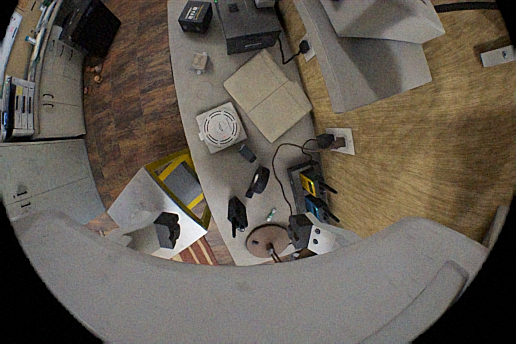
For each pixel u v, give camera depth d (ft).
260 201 1.609
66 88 2.595
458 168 0.275
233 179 1.578
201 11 1.360
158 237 0.199
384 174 0.801
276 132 1.587
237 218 1.190
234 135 1.473
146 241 0.174
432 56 0.351
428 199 0.439
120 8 3.938
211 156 1.555
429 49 0.354
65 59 2.398
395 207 0.691
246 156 1.515
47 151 1.681
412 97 0.526
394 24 0.201
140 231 0.169
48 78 1.686
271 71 1.622
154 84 4.196
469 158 0.216
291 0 1.297
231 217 1.185
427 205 0.438
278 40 1.696
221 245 4.288
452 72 0.272
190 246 4.104
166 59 4.272
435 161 0.418
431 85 0.400
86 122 3.670
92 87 3.728
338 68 0.270
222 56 1.607
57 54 1.942
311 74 1.460
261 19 1.320
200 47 1.574
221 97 1.592
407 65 0.316
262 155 1.631
